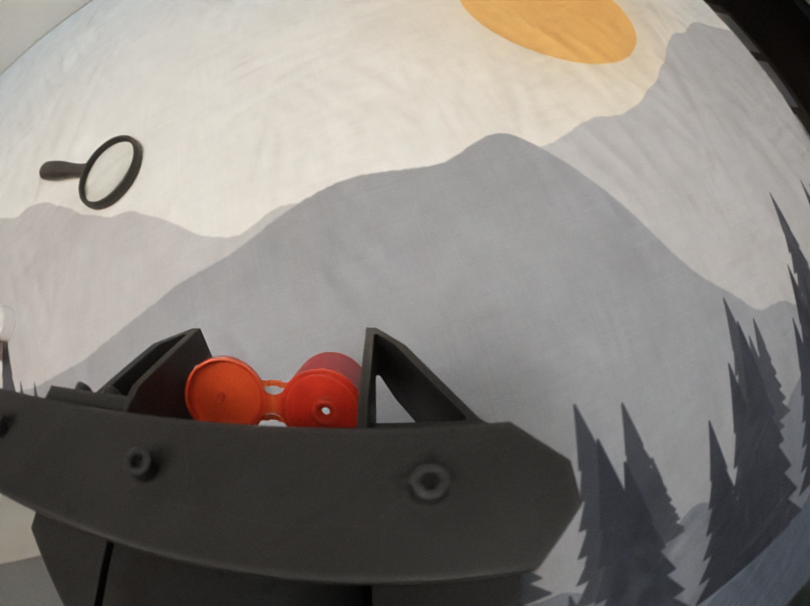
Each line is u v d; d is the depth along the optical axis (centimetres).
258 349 27.8
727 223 28.8
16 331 29.2
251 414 11.0
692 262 28.1
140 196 31.7
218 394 10.7
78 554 5.3
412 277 28.6
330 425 10.8
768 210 29.0
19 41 41.9
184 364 10.5
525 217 29.4
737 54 35.3
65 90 37.9
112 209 31.6
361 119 32.2
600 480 24.5
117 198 31.3
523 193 29.9
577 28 35.0
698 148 30.9
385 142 31.5
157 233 30.6
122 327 28.7
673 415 25.2
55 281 30.2
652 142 31.0
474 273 28.5
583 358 26.7
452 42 34.4
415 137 31.5
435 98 32.5
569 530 23.8
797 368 25.0
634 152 30.7
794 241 28.1
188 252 29.9
